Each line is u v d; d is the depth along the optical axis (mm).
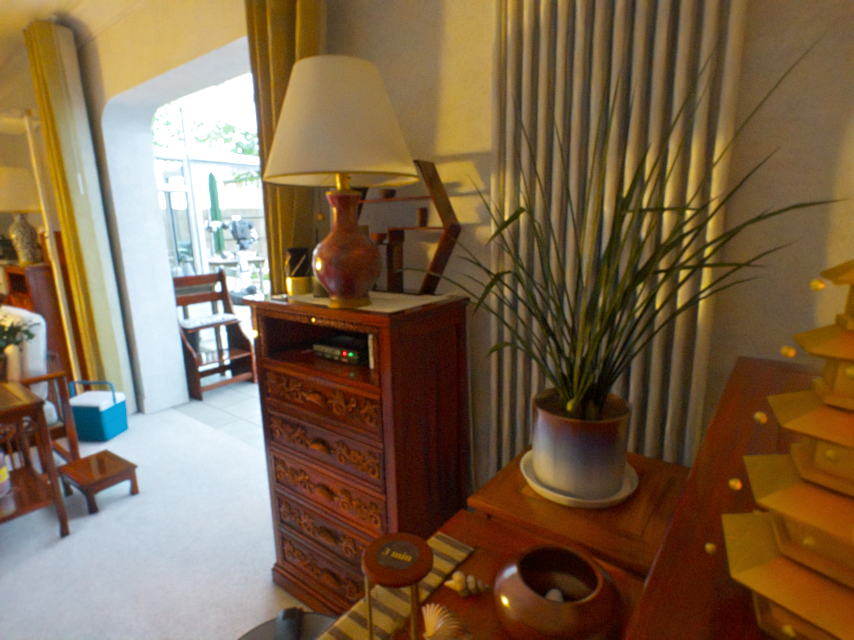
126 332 3411
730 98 953
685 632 288
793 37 948
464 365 1496
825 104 937
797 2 935
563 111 1165
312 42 1479
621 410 873
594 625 468
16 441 2371
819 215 973
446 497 1521
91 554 1967
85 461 2430
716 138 987
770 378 725
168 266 3441
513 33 1200
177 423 3264
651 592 319
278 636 739
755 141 1015
